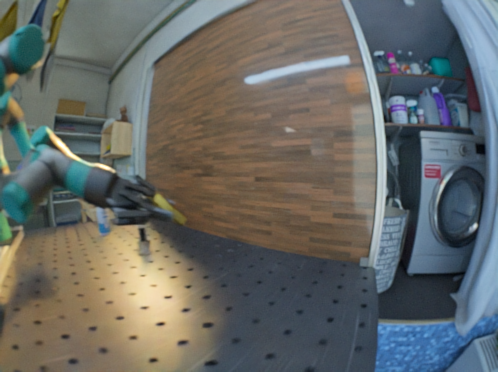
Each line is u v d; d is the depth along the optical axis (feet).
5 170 0.409
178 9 3.671
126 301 0.783
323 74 1.323
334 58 1.244
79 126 5.999
